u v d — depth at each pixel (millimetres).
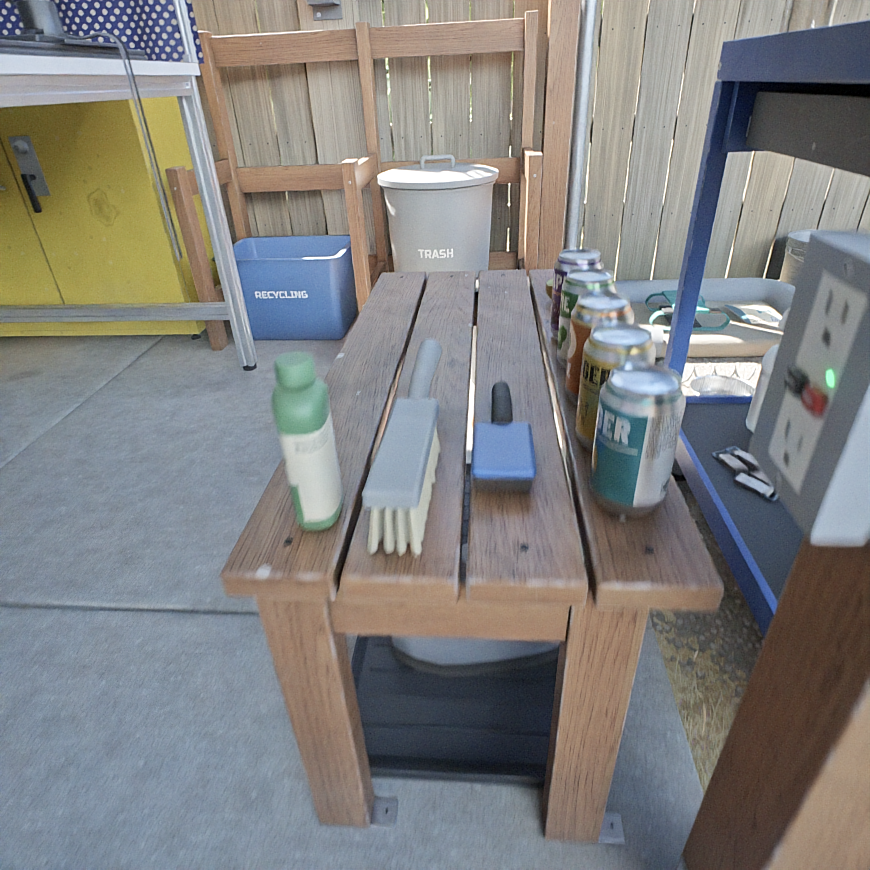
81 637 983
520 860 676
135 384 1833
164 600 1047
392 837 702
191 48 1452
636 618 482
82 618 1019
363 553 478
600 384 542
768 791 394
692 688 863
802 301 263
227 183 2137
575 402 672
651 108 2064
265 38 1918
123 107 1699
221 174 2037
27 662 944
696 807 716
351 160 1706
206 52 1923
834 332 239
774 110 816
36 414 1688
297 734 615
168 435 1551
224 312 1793
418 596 461
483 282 1095
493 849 687
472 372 1702
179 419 1624
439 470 575
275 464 1409
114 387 1821
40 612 1035
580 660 516
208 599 1044
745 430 1113
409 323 929
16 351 2120
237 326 1814
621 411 450
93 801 753
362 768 664
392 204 1843
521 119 2003
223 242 1669
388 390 731
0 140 1778
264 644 954
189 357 2001
